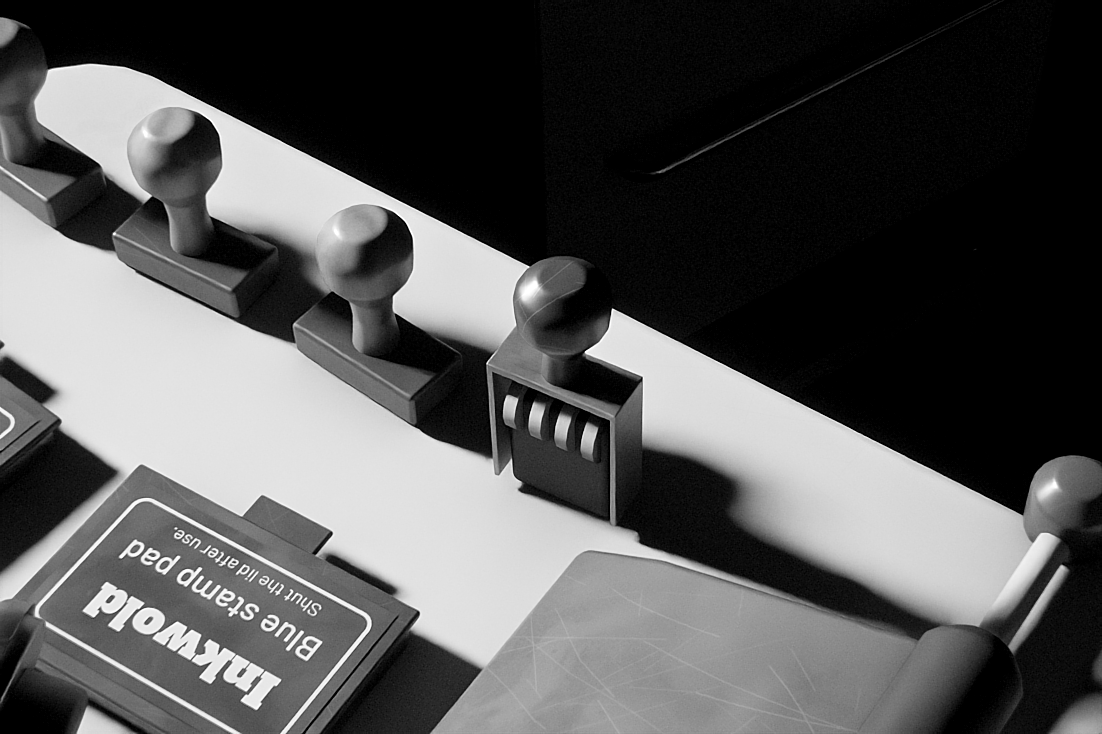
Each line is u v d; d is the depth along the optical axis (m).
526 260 1.263
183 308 0.742
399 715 0.634
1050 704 0.631
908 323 1.582
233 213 0.771
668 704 0.547
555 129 1.199
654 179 1.240
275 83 1.529
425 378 0.697
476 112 1.238
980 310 1.652
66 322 0.739
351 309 0.717
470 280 0.747
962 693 0.520
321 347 0.709
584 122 1.210
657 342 0.727
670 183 1.296
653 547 0.672
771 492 0.684
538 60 1.142
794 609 0.560
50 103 0.812
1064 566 0.663
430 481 0.691
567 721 0.553
